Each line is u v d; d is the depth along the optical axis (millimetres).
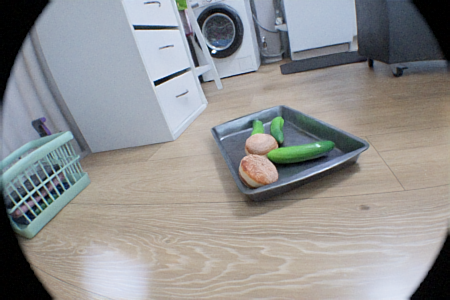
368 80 958
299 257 292
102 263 362
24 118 717
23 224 524
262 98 1105
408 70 969
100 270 348
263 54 2439
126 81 763
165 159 714
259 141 533
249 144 541
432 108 565
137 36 713
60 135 642
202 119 1032
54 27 700
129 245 392
